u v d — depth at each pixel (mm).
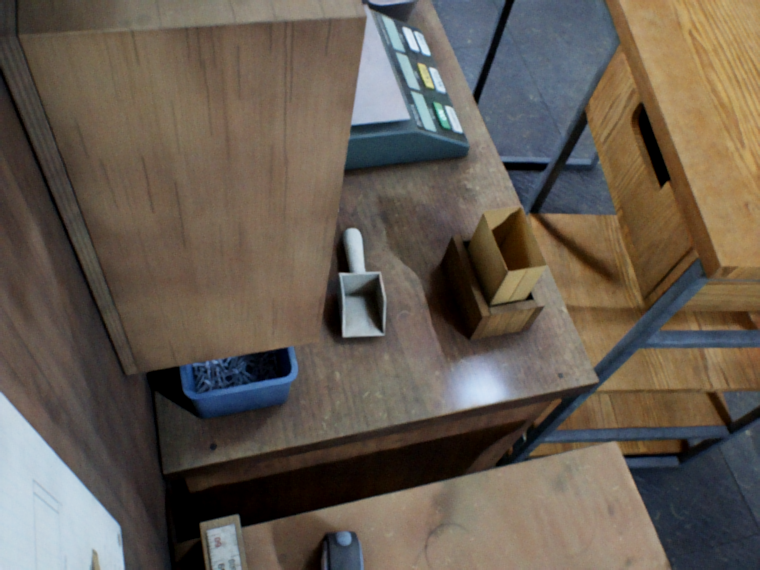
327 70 350
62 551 277
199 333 547
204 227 434
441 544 787
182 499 1057
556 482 843
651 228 1074
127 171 375
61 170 362
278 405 823
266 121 369
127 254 437
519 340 913
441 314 917
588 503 835
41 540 249
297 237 469
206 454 783
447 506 810
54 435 300
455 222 999
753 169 1016
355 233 932
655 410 1620
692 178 990
